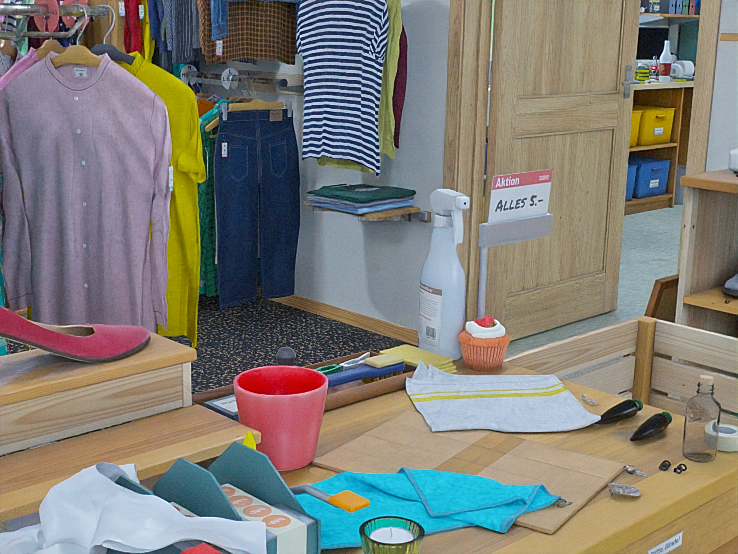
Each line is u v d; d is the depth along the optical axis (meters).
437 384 1.538
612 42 4.705
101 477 0.903
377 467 1.250
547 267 4.667
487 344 1.595
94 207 2.571
